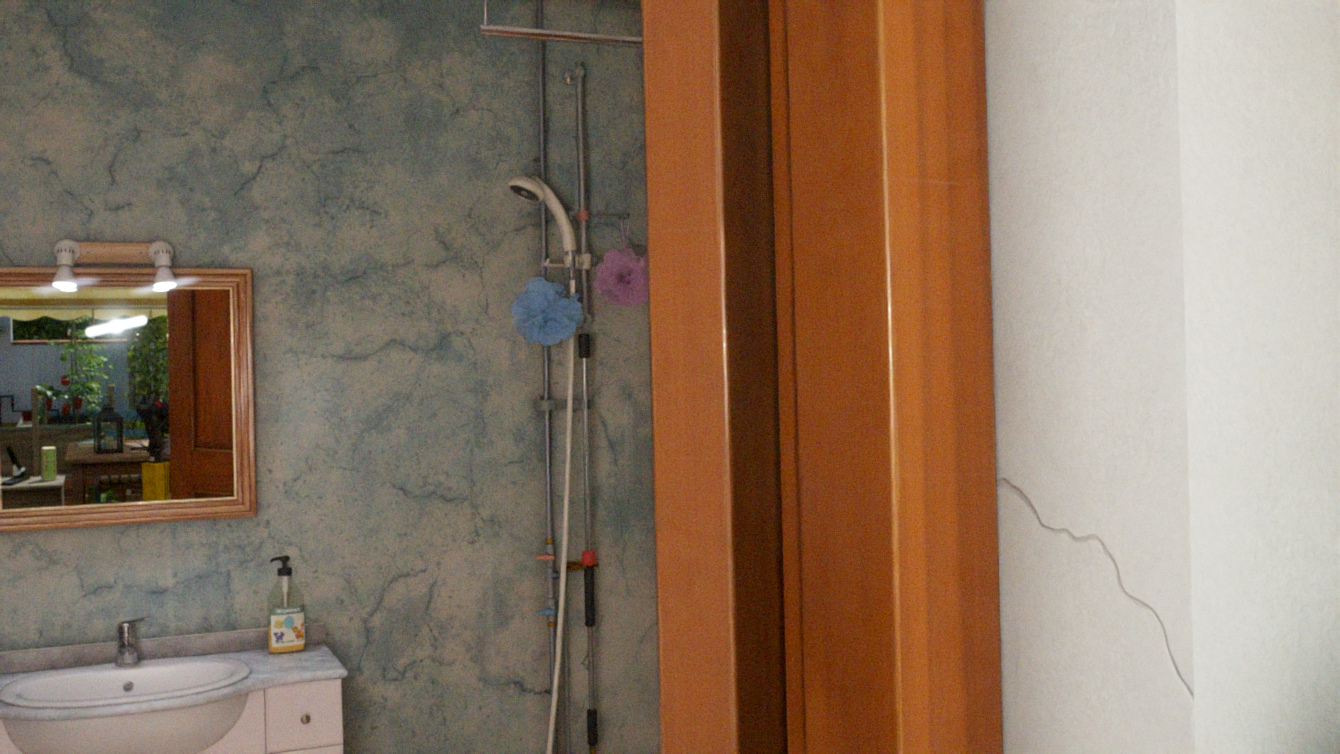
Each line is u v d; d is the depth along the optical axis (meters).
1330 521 0.408
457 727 3.437
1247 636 0.394
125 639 3.014
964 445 0.463
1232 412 0.393
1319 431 0.407
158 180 3.167
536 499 3.530
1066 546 0.436
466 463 3.456
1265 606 0.397
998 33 0.463
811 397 0.501
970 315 0.464
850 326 0.474
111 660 3.094
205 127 3.211
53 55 3.079
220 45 3.227
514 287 3.513
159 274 3.023
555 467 3.552
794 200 0.510
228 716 2.852
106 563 3.111
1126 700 0.412
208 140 3.213
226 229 3.227
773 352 0.632
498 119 3.502
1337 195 0.411
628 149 3.646
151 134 3.162
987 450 0.466
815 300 0.497
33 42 3.063
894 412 0.452
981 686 0.464
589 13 3.606
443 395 3.434
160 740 2.749
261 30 3.265
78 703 2.675
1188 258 0.387
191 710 2.771
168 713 2.742
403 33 3.405
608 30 3.628
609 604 3.607
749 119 0.611
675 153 0.591
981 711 0.464
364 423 3.353
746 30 0.610
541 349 3.540
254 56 3.258
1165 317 0.393
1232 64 0.395
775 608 0.626
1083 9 0.423
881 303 0.454
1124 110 0.407
